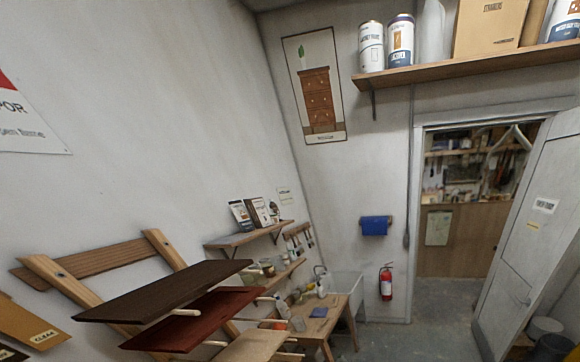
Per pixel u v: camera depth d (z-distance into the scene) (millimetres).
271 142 1462
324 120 1536
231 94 1136
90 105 658
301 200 1885
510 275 1732
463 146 5835
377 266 2326
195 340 697
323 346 1476
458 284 3740
